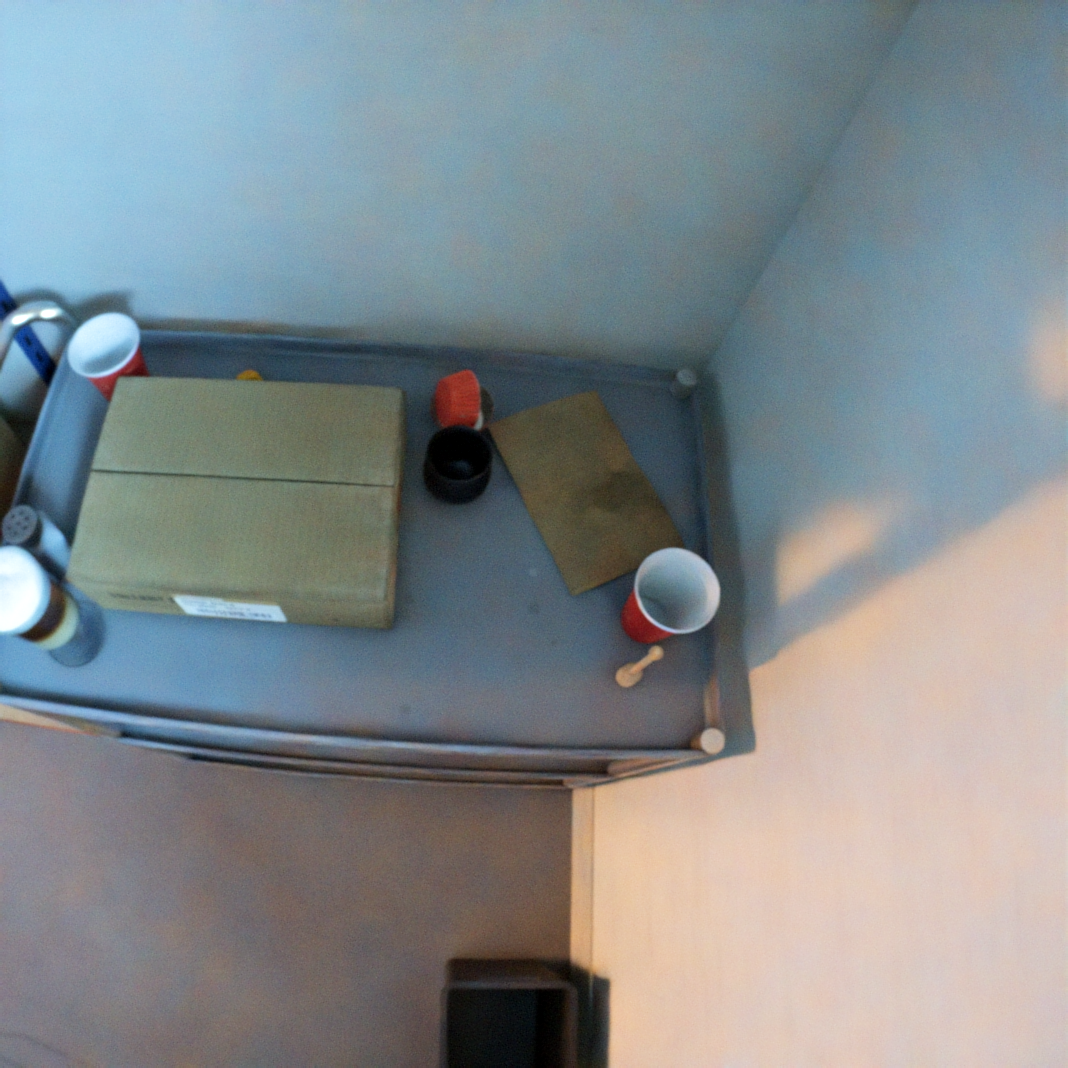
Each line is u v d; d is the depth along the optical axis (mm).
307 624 696
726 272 757
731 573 802
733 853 710
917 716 446
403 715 677
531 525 773
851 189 563
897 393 500
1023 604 359
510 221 700
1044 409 349
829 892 518
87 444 731
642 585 722
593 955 1222
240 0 456
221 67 513
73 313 805
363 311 832
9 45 453
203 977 1212
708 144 598
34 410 1016
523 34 501
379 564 628
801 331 661
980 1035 318
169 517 615
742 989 632
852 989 456
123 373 674
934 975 373
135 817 1315
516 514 775
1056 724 321
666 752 677
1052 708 326
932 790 418
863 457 546
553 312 833
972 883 362
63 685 630
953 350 434
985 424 401
